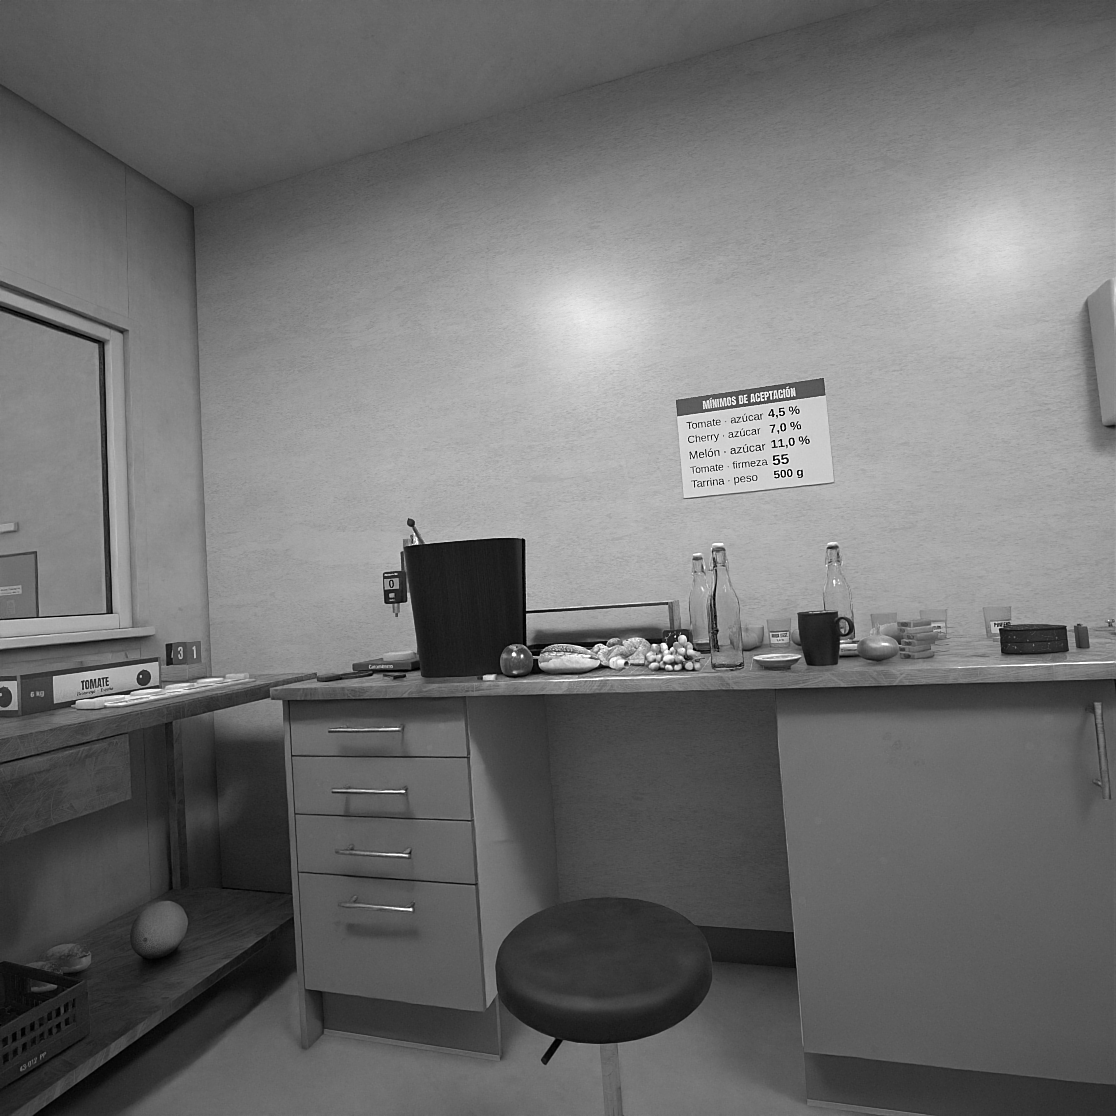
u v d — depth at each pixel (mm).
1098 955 1184
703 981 942
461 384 2240
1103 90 1715
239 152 2320
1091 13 1727
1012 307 1765
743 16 1901
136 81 1971
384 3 1778
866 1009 1295
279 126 2209
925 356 1824
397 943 1602
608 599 2068
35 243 2002
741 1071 1490
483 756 1646
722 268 1995
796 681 1315
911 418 1830
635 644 1651
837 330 1894
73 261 2115
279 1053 1659
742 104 1992
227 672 2492
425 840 1588
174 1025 1800
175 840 2231
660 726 2009
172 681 2157
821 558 1889
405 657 1937
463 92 2121
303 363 2432
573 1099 1443
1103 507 1690
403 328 2313
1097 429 1699
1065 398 1722
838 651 1379
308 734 1694
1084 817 1198
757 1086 1441
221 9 1756
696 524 1995
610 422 2083
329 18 1811
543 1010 895
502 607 1636
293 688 1664
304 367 2430
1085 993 1188
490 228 2226
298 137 2269
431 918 1577
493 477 2195
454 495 2235
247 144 2283
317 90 2066
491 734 1702
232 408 2522
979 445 1779
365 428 2345
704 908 1954
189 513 2477
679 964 952
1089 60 1726
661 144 2062
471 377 2230
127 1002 1575
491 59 1996
